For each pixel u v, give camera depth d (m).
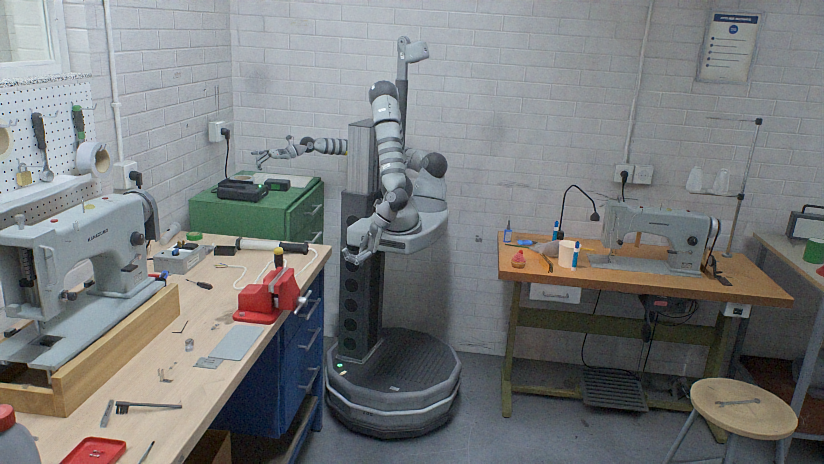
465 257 3.266
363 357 2.769
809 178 2.937
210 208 2.650
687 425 2.236
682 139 2.949
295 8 2.966
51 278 1.355
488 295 3.319
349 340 2.742
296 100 3.107
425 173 2.698
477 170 3.111
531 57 2.911
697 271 2.687
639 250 2.954
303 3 2.954
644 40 2.814
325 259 2.381
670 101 2.901
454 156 3.103
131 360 1.578
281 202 2.697
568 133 3.002
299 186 2.951
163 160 2.508
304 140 2.859
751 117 2.881
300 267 2.236
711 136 2.929
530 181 3.098
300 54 3.032
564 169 3.059
